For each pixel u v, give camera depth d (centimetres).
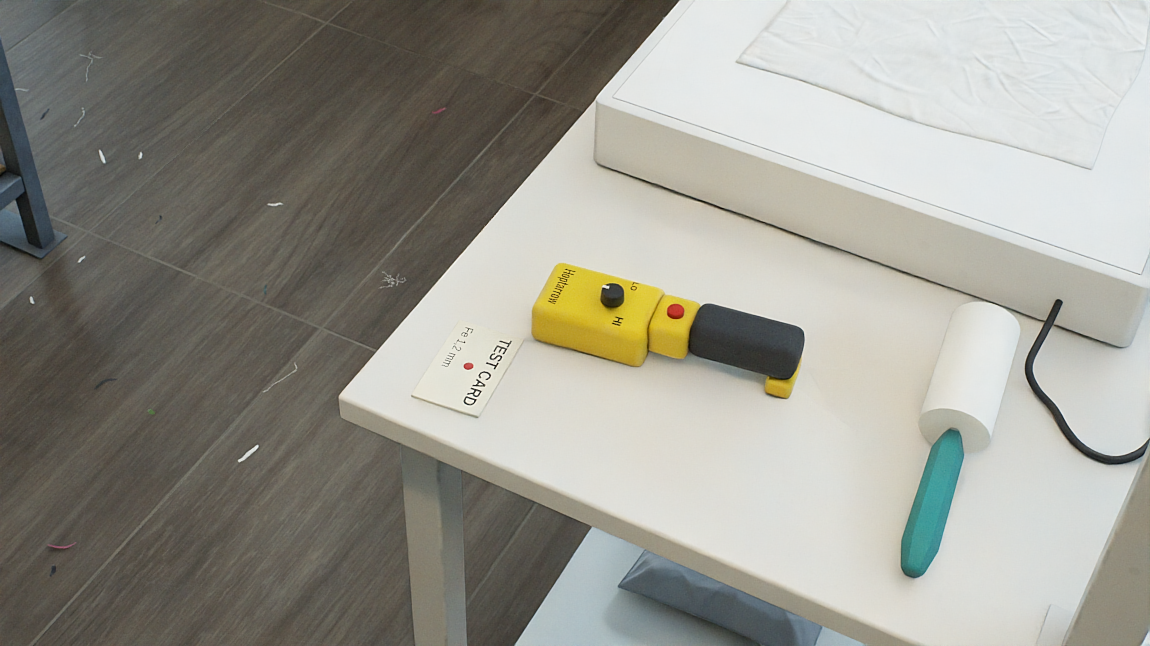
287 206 250.8
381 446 215.9
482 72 277.9
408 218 249.6
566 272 119.1
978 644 100.8
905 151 125.3
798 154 124.6
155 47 280.3
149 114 266.6
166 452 214.0
